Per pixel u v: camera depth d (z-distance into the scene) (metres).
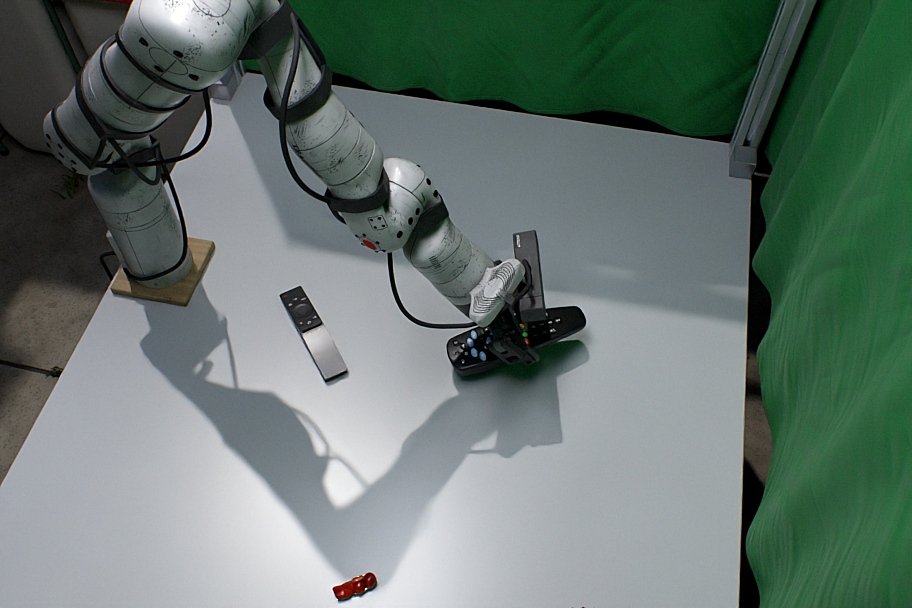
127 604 1.045
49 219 2.313
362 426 1.178
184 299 1.282
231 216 1.391
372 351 1.246
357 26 1.468
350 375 1.223
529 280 1.025
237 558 1.076
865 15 1.029
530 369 1.228
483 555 1.077
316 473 1.140
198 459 1.152
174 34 0.681
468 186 1.425
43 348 2.084
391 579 1.061
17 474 1.141
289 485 1.130
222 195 1.416
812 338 1.017
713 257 1.340
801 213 1.158
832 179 1.061
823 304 0.982
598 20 1.362
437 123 1.509
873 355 0.836
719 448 1.158
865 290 0.878
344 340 1.257
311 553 1.079
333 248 1.353
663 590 1.052
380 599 1.047
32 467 1.146
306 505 1.115
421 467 1.144
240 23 0.716
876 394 0.762
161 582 1.060
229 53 0.715
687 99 1.431
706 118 1.455
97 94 0.861
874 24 0.934
